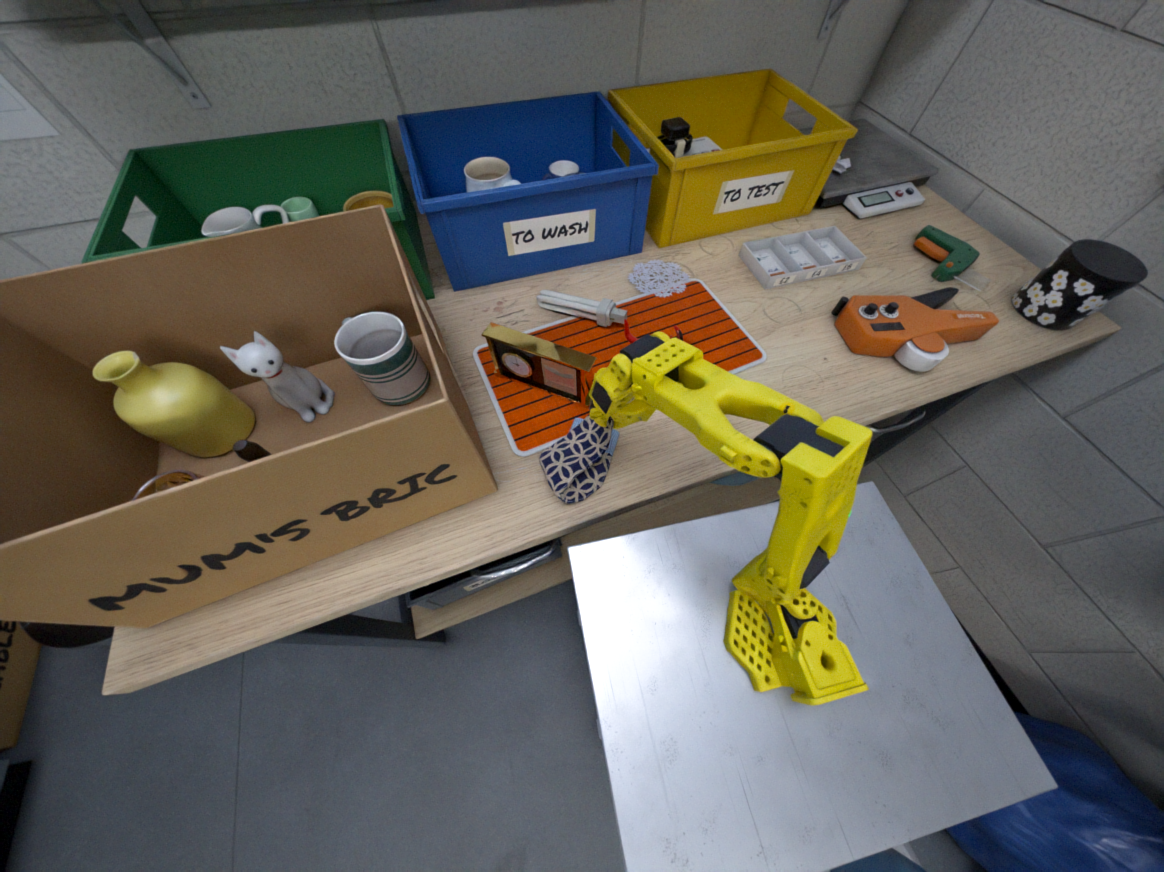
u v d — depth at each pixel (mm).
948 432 1005
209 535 319
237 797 974
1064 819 742
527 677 1117
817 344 619
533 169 769
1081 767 784
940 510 1087
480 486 451
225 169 611
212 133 617
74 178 604
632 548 420
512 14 626
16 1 468
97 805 959
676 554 419
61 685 1075
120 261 379
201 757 1009
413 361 497
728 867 302
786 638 330
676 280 684
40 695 1063
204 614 406
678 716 348
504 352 514
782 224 775
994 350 624
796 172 697
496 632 1171
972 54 753
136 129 585
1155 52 571
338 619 659
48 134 558
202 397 437
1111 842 700
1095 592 822
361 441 305
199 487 273
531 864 931
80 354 429
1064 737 876
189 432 438
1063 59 652
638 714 348
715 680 363
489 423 529
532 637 1167
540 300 625
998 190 776
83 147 581
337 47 589
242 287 442
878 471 1241
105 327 418
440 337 538
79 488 385
